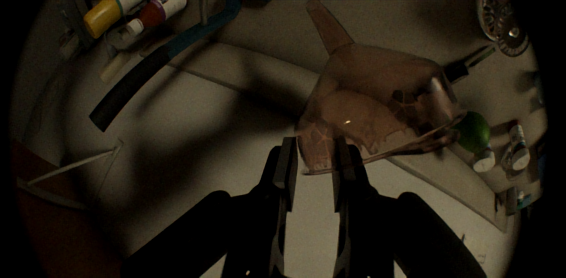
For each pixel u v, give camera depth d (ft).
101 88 1.018
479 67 0.315
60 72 1.418
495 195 0.588
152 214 0.655
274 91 0.900
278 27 0.813
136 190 0.696
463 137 0.483
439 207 0.693
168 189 0.720
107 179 0.694
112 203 0.638
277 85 0.919
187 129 0.863
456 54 0.383
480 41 0.231
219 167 0.785
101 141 0.796
